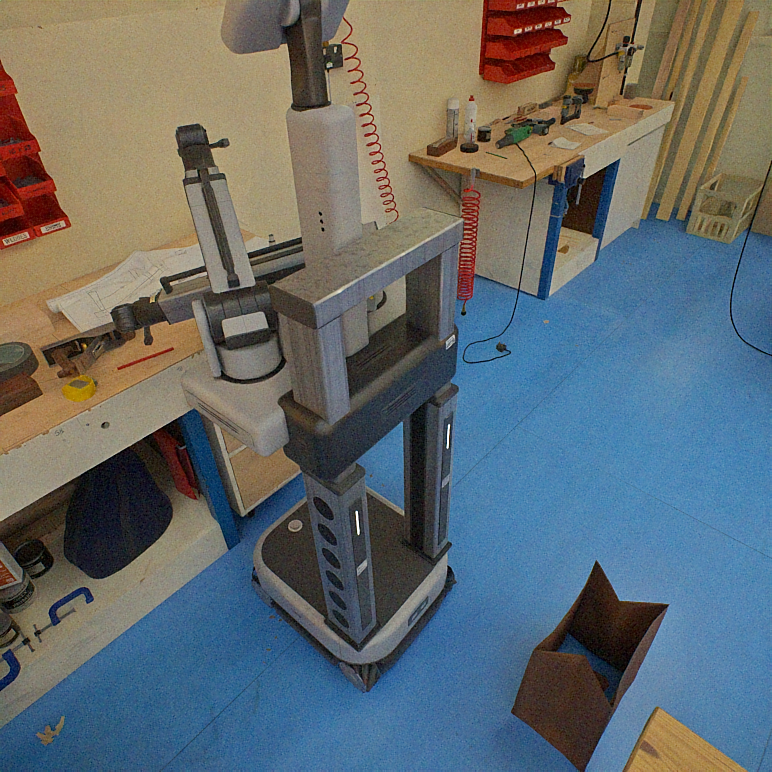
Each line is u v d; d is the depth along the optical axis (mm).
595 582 1582
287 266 1275
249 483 2058
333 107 923
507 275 3560
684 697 1650
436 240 1064
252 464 2027
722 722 1595
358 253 1004
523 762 1536
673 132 4021
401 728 1614
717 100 3999
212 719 1651
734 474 2312
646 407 2654
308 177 982
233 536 2092
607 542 2078
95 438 1463
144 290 1782
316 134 917
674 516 2158
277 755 1571
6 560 1675
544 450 2458
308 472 1176
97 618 1755
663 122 3672
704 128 4136
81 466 1466
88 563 1781
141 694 1714
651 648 1766
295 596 1671
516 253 3432
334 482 1144
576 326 3219
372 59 2574
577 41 3833
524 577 1977
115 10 1760
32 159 1661
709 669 1710
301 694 1697
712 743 1555
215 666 1772
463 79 3107
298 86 907
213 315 1058
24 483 1368
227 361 1129
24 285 1869
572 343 3088
